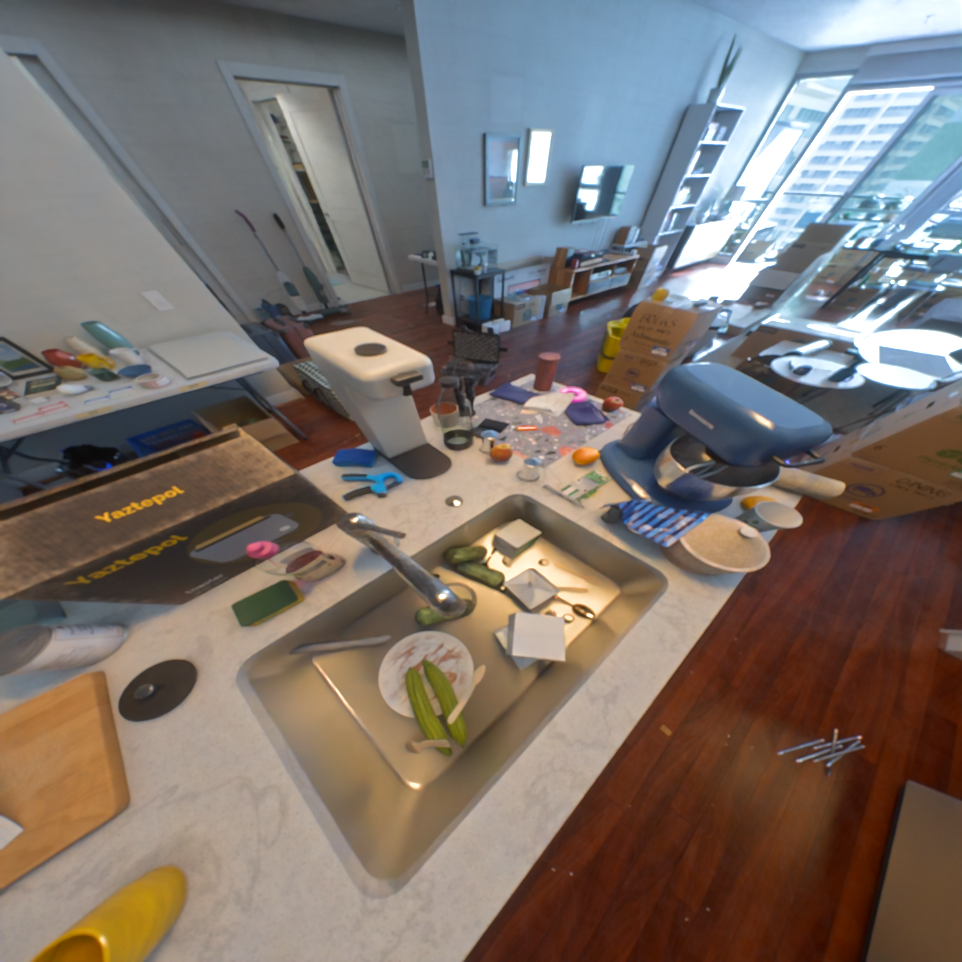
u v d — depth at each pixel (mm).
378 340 520
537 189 2917
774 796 945
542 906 805
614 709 462
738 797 943
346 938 326
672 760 1000
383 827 447
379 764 554
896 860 805
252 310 3445
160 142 2312
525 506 826
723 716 1079
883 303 4020
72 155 1146
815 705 1102
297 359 2617
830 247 3805
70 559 382
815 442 463
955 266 3045
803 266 4018
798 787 959
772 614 1321
